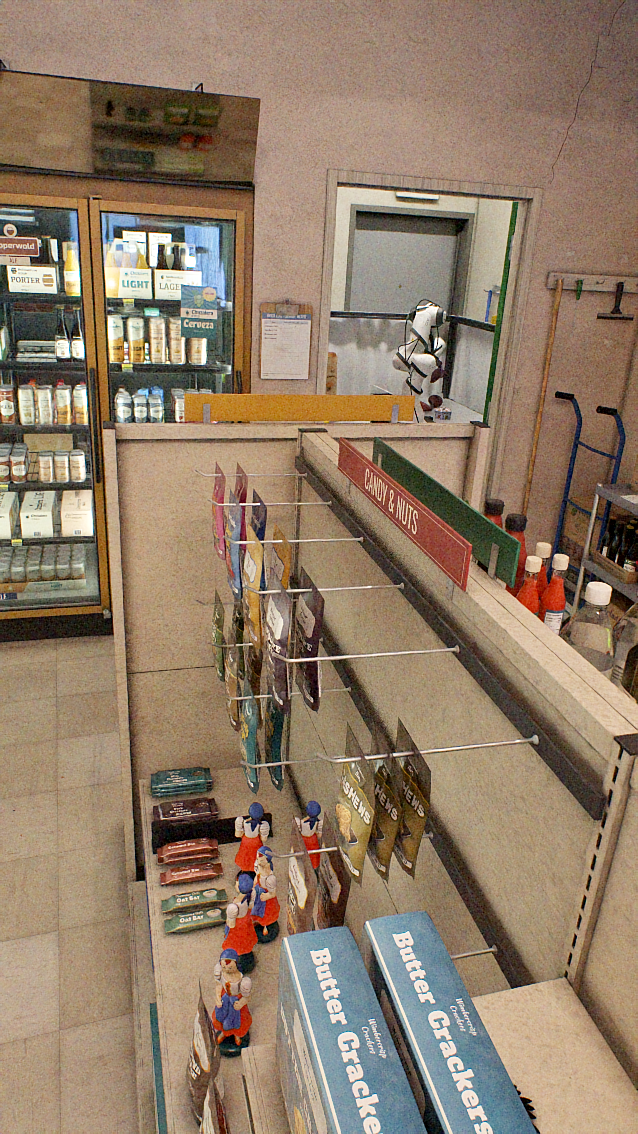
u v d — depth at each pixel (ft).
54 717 10.060
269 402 5.905
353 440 6.162
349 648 4.891
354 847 2.487
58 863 7.756
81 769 9.124
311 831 5.434
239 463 5.982
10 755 9.288
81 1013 6.288
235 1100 4.163
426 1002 1.923
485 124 10.733
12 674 10.960
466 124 10.665
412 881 4.022
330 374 16.845
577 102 10.953
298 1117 1.966
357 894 4.999
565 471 13.269
